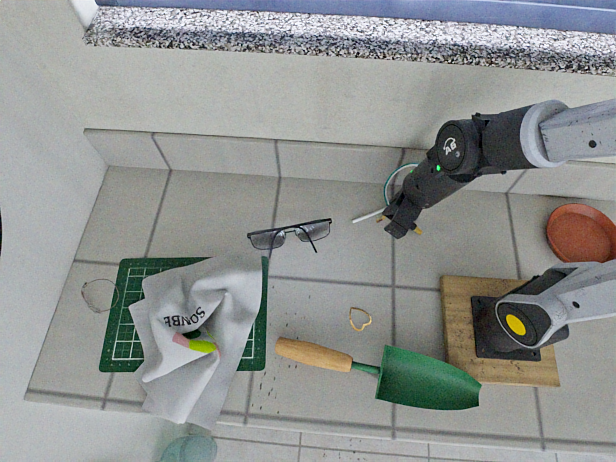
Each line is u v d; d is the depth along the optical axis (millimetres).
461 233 628
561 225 627
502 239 623
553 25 439
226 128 590
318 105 531
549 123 304
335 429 505
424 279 595
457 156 394
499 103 498
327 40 437
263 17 455
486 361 525
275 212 647
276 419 511
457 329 545
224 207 652
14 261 493
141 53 474
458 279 577
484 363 524
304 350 517
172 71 497
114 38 442
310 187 668
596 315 340
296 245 621
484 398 520
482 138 377
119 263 609
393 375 530
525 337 419
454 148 398
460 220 639
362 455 1230
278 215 645
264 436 1256
